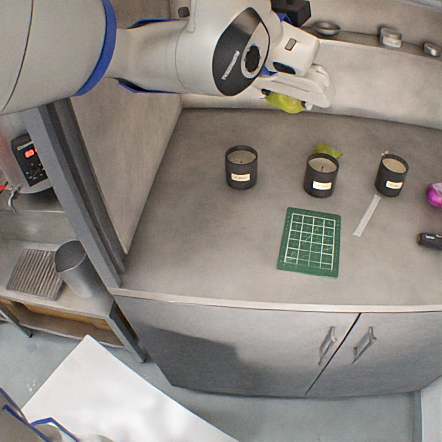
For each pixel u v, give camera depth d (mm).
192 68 335
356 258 714
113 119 633
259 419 1282
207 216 821
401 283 661
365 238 748
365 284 670
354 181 874
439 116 1009
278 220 800
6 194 1192
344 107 1076
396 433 1146
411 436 1118
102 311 1101
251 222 801
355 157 941
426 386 1136
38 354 1503
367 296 651
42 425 389
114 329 1194
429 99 971
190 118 1117
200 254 750
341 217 794
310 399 1319
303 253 731
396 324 695
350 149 967
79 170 511
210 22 311
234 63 325
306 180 834
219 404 1340
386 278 674
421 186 851
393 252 716
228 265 727
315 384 1087
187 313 746
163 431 583
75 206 518
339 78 997
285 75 467
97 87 548
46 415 594
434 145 980
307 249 737
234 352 899
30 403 610
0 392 320
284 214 811
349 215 797
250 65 344
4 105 163
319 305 653
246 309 698
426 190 840
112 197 664
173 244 772
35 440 275
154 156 909
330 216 795
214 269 722
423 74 907
